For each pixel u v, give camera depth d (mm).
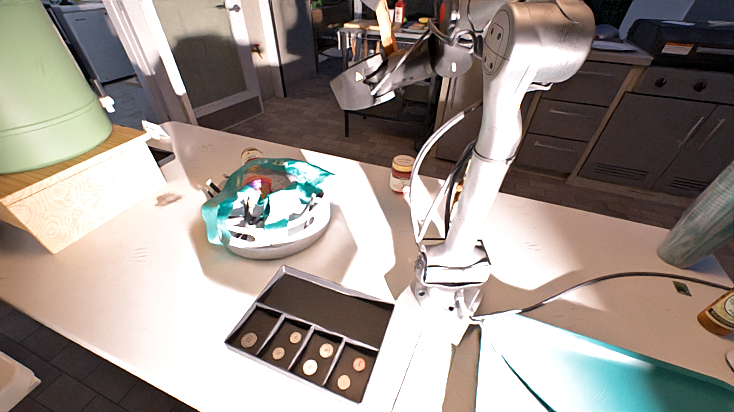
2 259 644
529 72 261
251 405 441
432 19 475
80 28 3369
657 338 535
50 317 543
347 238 715
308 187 702
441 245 486
